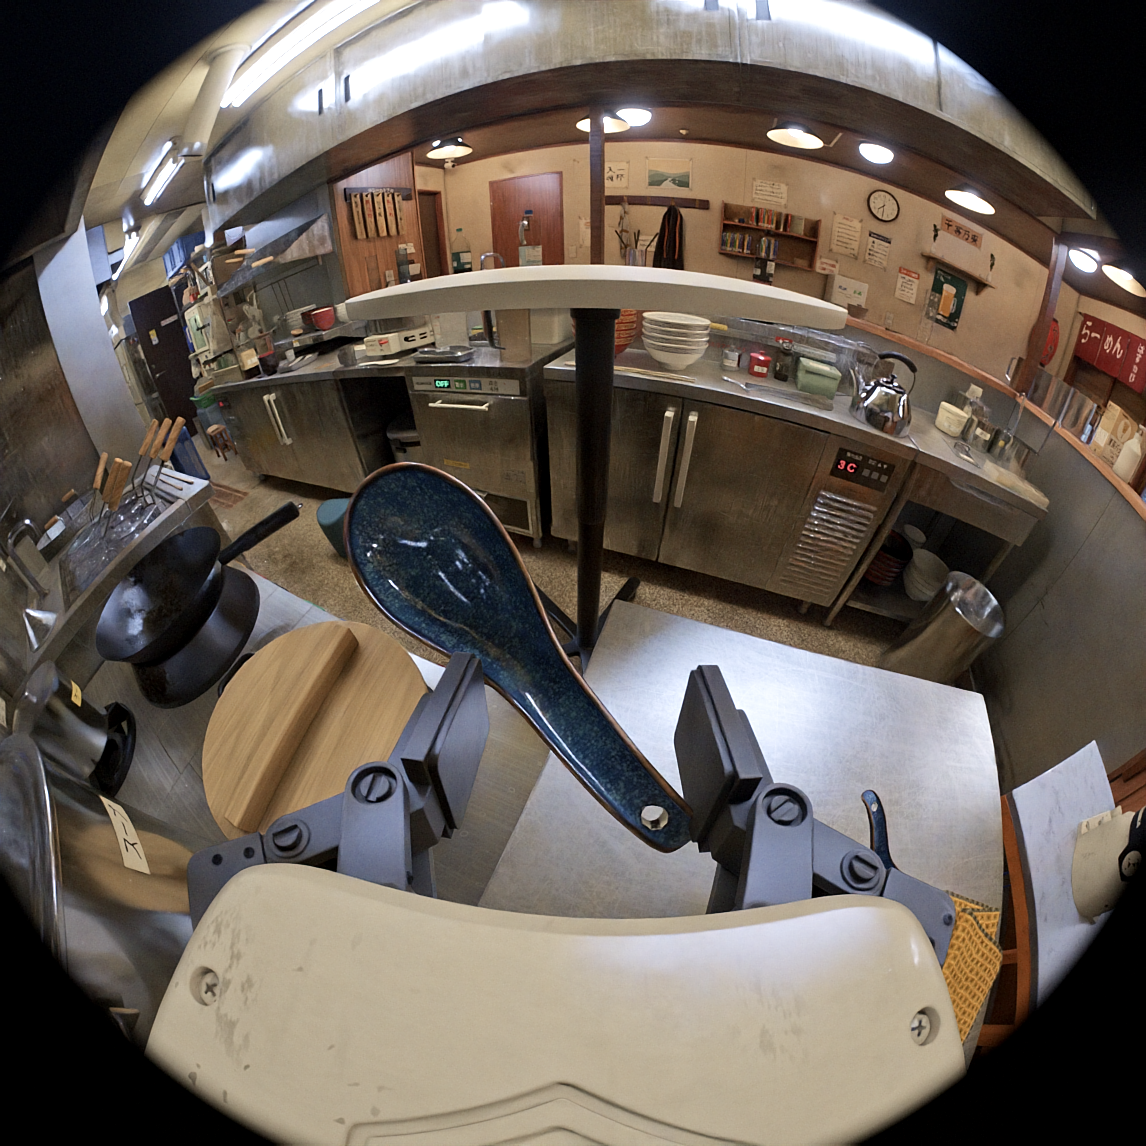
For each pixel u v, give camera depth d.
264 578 0.704
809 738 0.292
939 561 1.129
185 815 0.309
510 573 0.120
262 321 1.962
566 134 1.962
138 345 2.435
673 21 0.305
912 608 1.157
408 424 1.598
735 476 1.080
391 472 0.109
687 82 0.532
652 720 0.318
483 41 0.437
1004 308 1.501
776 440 0.953
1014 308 1.428
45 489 0.619
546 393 1.124
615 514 1.354
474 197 2.770
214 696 0.454
